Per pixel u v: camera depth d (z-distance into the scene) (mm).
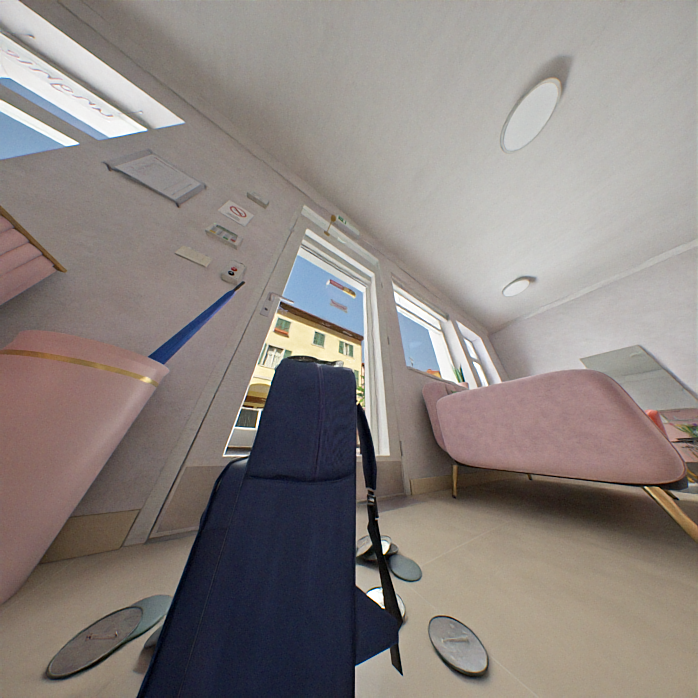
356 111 1295
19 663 187
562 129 1340
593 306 2542
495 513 669
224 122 1347
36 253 429
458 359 2372
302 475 205
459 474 1151
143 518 419
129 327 554
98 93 1058
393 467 890
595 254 2178
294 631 145
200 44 1093
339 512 192
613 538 504
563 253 2178
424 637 225
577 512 711
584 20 999
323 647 146
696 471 1679
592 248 2115
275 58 1125
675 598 300
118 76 1007
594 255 2189
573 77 1152
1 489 242
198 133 1175
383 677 185
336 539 182
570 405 591
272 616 144
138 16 1025
